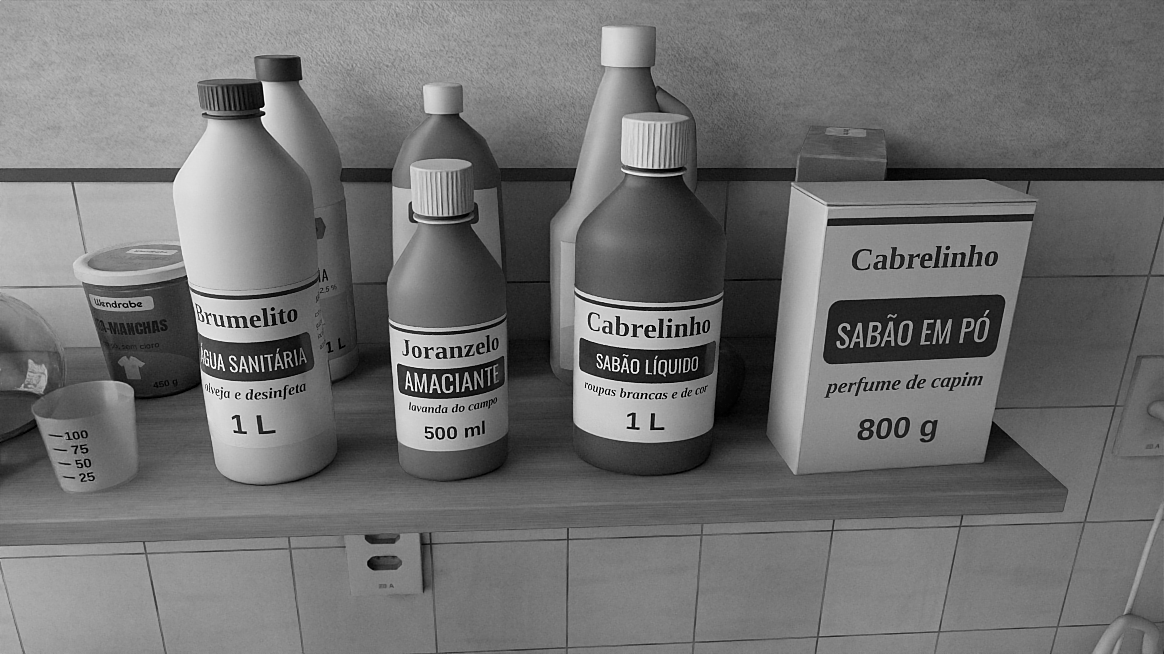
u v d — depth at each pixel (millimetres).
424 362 581
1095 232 876
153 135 772
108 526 571
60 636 953
